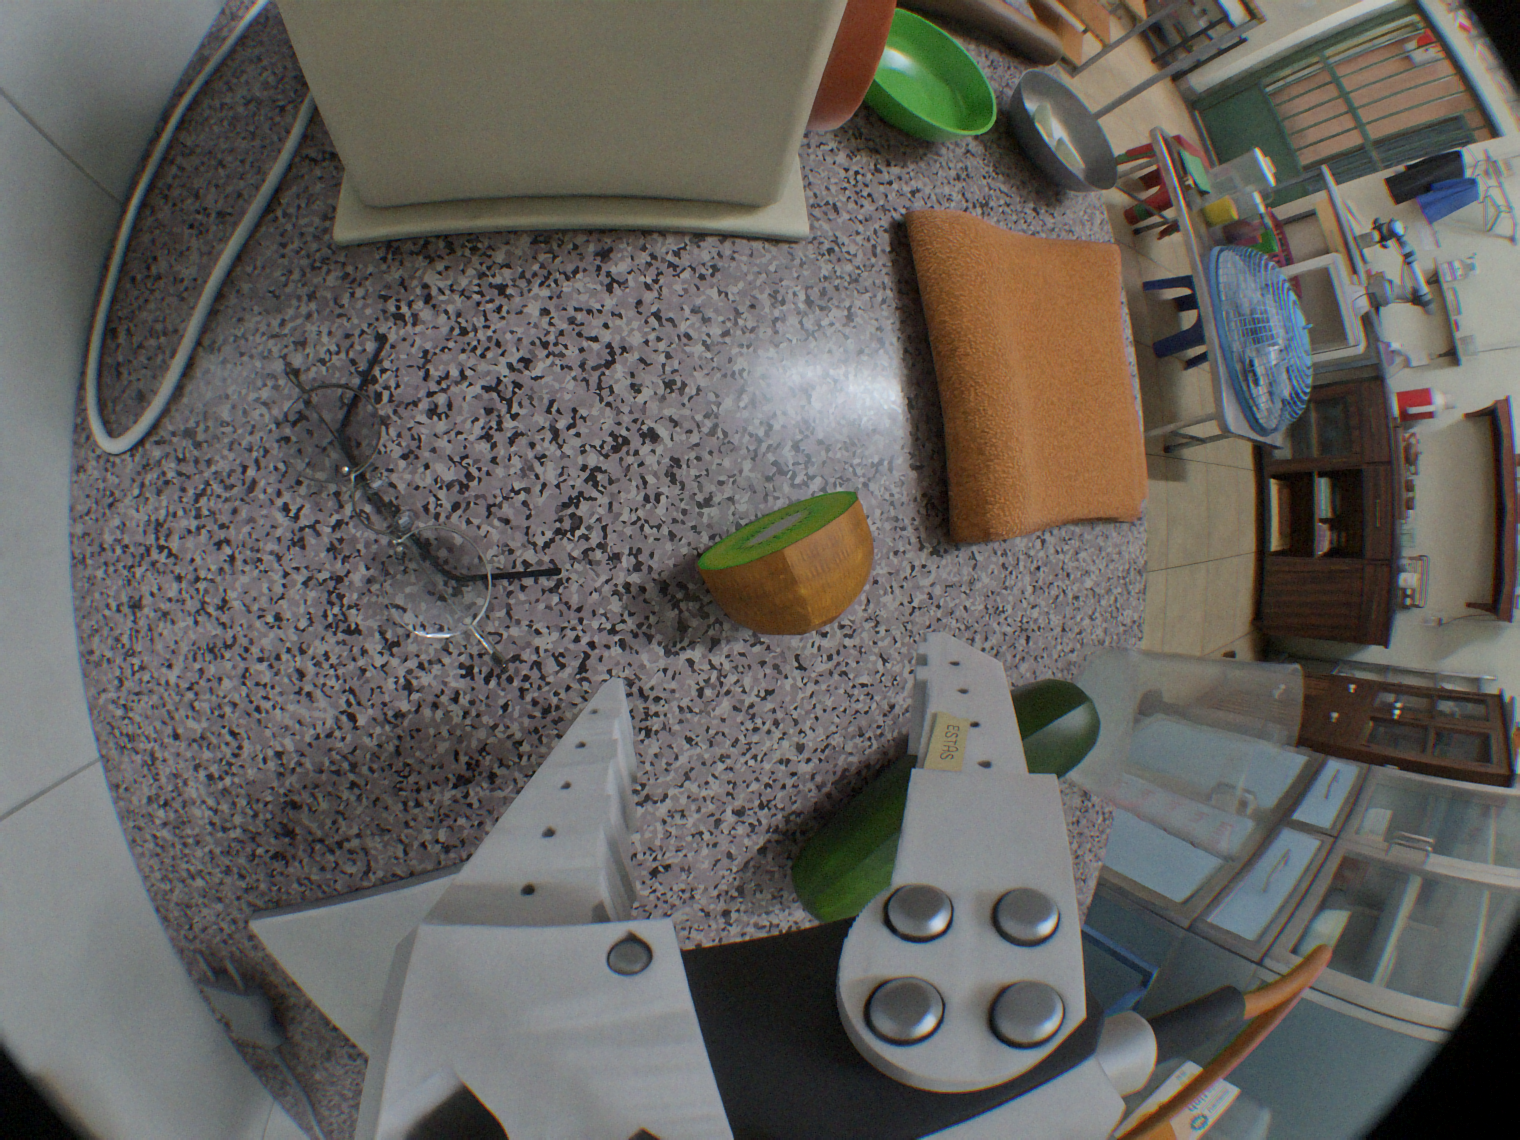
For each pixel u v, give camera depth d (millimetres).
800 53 107
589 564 182
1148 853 720
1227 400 974
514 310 176
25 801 59
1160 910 555
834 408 210
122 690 122
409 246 164
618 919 57
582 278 183
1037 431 220
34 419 91
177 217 131
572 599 180
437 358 168
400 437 164
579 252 183
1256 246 1070
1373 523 1172
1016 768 63
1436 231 668
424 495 167
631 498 187
